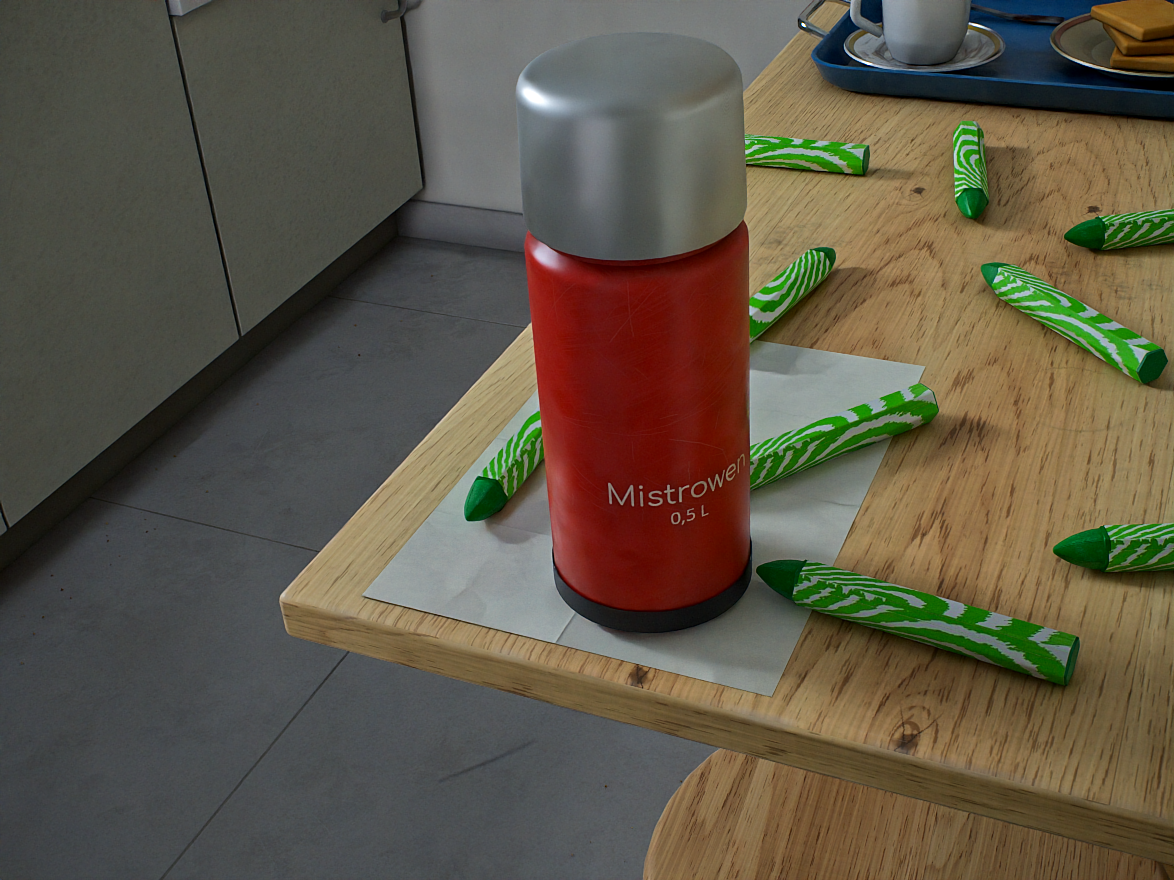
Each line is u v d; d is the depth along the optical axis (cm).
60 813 150.8
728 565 54.3
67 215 176.0
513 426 67.7
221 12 195.7
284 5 208.1
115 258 185.0
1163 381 67.3
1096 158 88.4
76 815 150.4
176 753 157.0
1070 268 77.0
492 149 245.0
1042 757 48.6
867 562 57.8
